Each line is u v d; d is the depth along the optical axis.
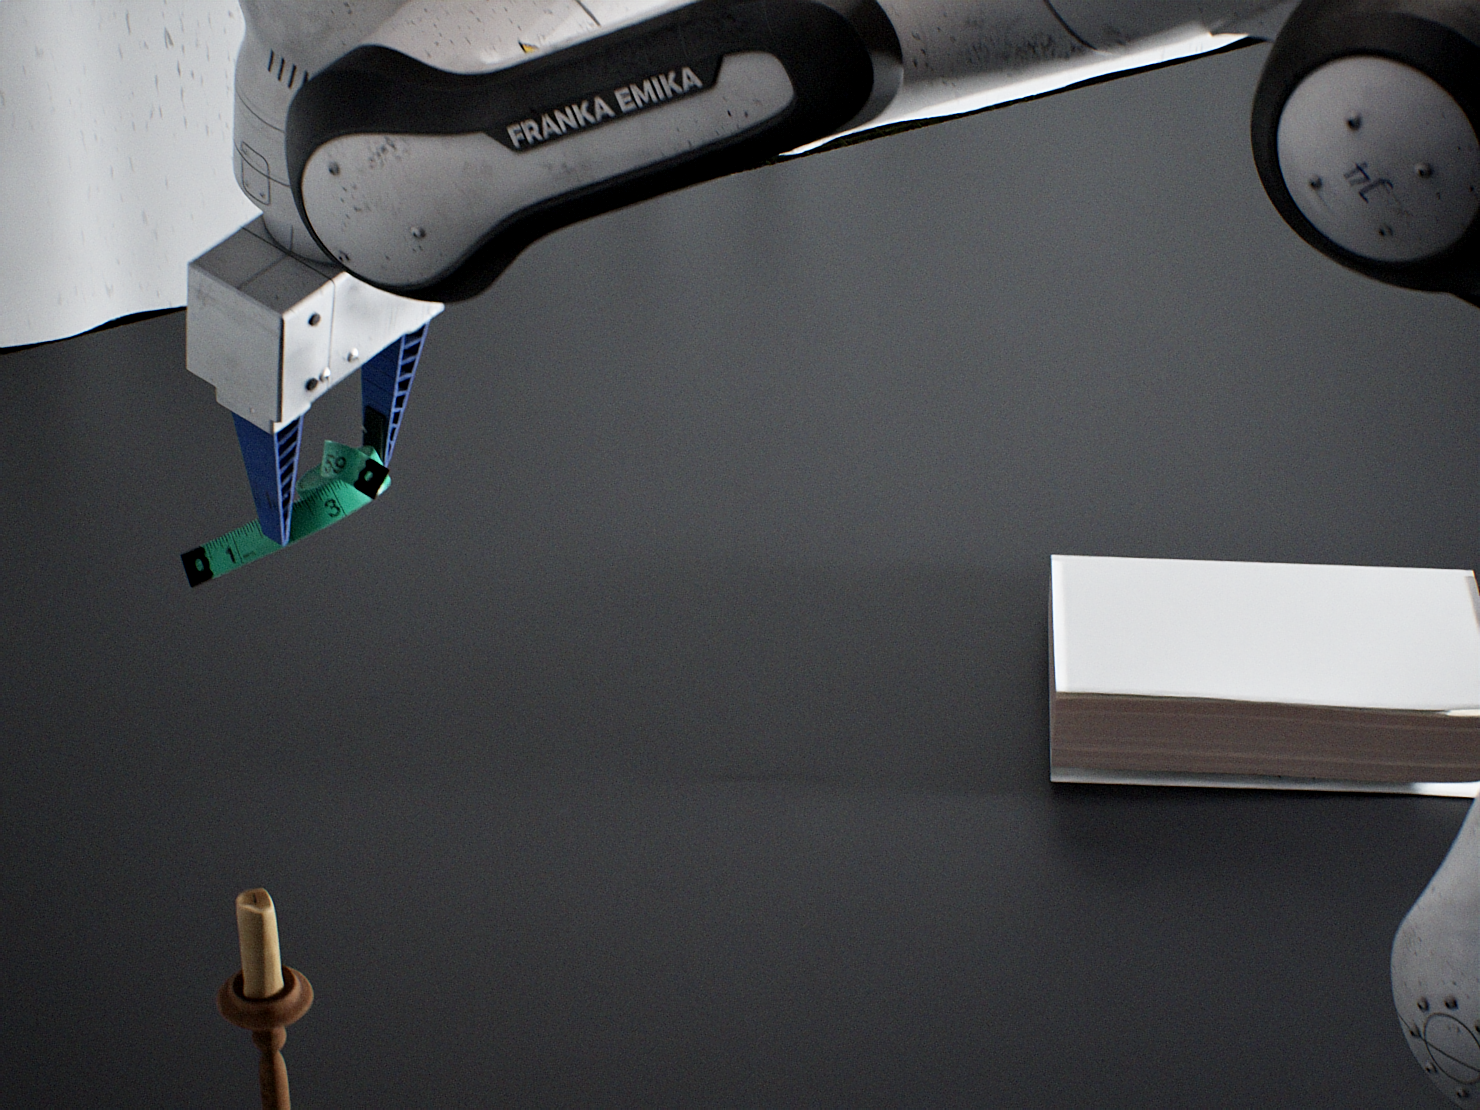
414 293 1.339
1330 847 1.842
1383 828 1.854
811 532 2.062
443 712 1.928
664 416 2.156
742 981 1.760
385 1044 1.723
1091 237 2.325
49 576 2.024
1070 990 1.755
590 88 1.259
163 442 2.132
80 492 2.090
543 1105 1.691
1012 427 2.149
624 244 2.315
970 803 1.869
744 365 2.202
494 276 1.331
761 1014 1.741
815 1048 1.722
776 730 1.917
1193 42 2.519
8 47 2.103
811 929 1.790
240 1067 1.710
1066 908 1.804
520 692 1.942
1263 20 1.209
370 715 1.925
